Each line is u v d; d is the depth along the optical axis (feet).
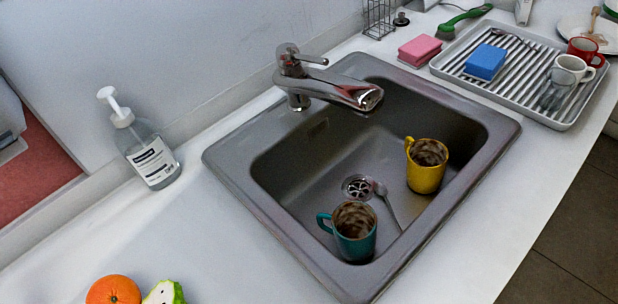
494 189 1.800
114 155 2.019
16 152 1.393
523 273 4.205
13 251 1.798
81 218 2.006
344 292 1.526
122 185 2.141
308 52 2.729
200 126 2.356
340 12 2.769
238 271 1.668
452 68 2.521
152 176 1.982
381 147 2.778
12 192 1.717
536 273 4.176
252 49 2.356
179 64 2.041
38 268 1.791
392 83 2.552
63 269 1.773
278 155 2.306
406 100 2.539
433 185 2.338
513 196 1.755
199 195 2.020
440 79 2.471
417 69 2.571
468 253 1.585
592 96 2.172
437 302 1.456
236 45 2.253
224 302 1.570
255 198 1.949
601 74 2.274
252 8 2.201
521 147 1.964
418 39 2.648
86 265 1.778
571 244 4.351
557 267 4.180
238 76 2.384
